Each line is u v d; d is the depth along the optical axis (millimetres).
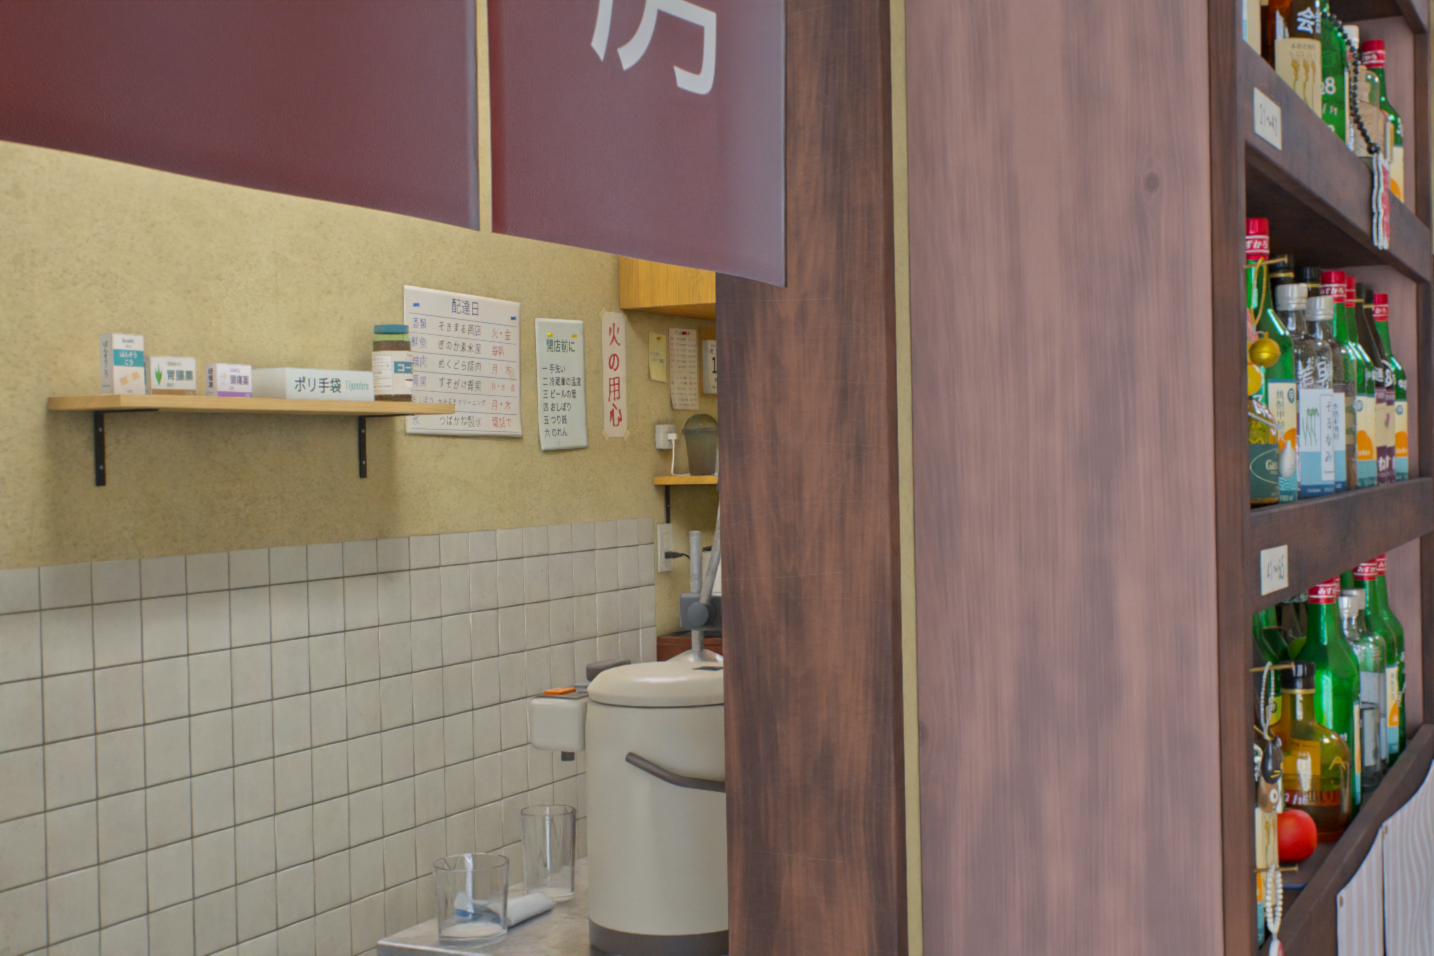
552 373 4054
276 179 837
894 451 1383
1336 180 1773
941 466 1425
